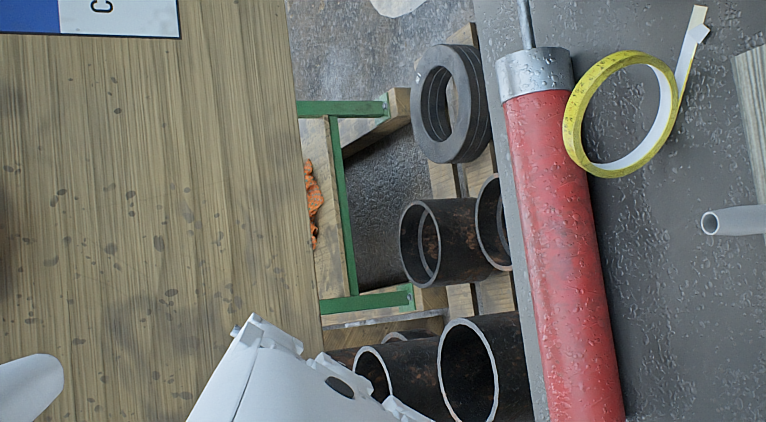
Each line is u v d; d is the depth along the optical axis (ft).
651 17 2.136
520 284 2.667
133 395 2.084
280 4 2.444
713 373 2.019
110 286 2.106
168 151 2.229
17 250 2.030
